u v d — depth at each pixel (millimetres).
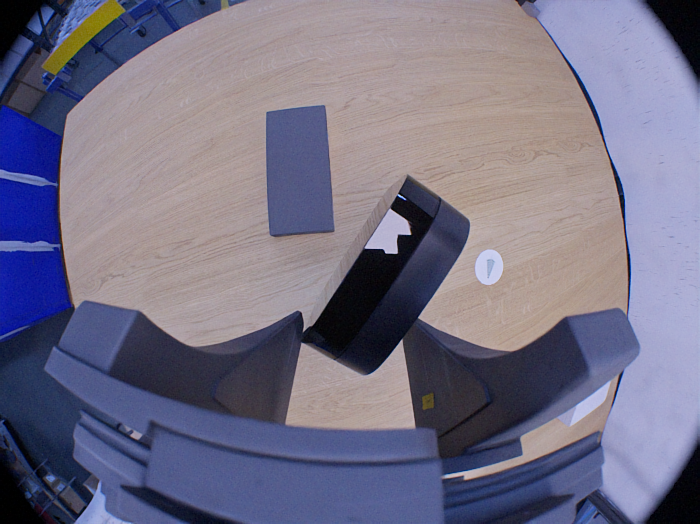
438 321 292
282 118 249
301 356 288
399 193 105
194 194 272
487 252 289
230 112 267
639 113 177
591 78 251
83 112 247
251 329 284
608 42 147
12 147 385
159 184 268
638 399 250
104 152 258
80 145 252
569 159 288
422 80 274
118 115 255
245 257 279
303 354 288
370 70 270
